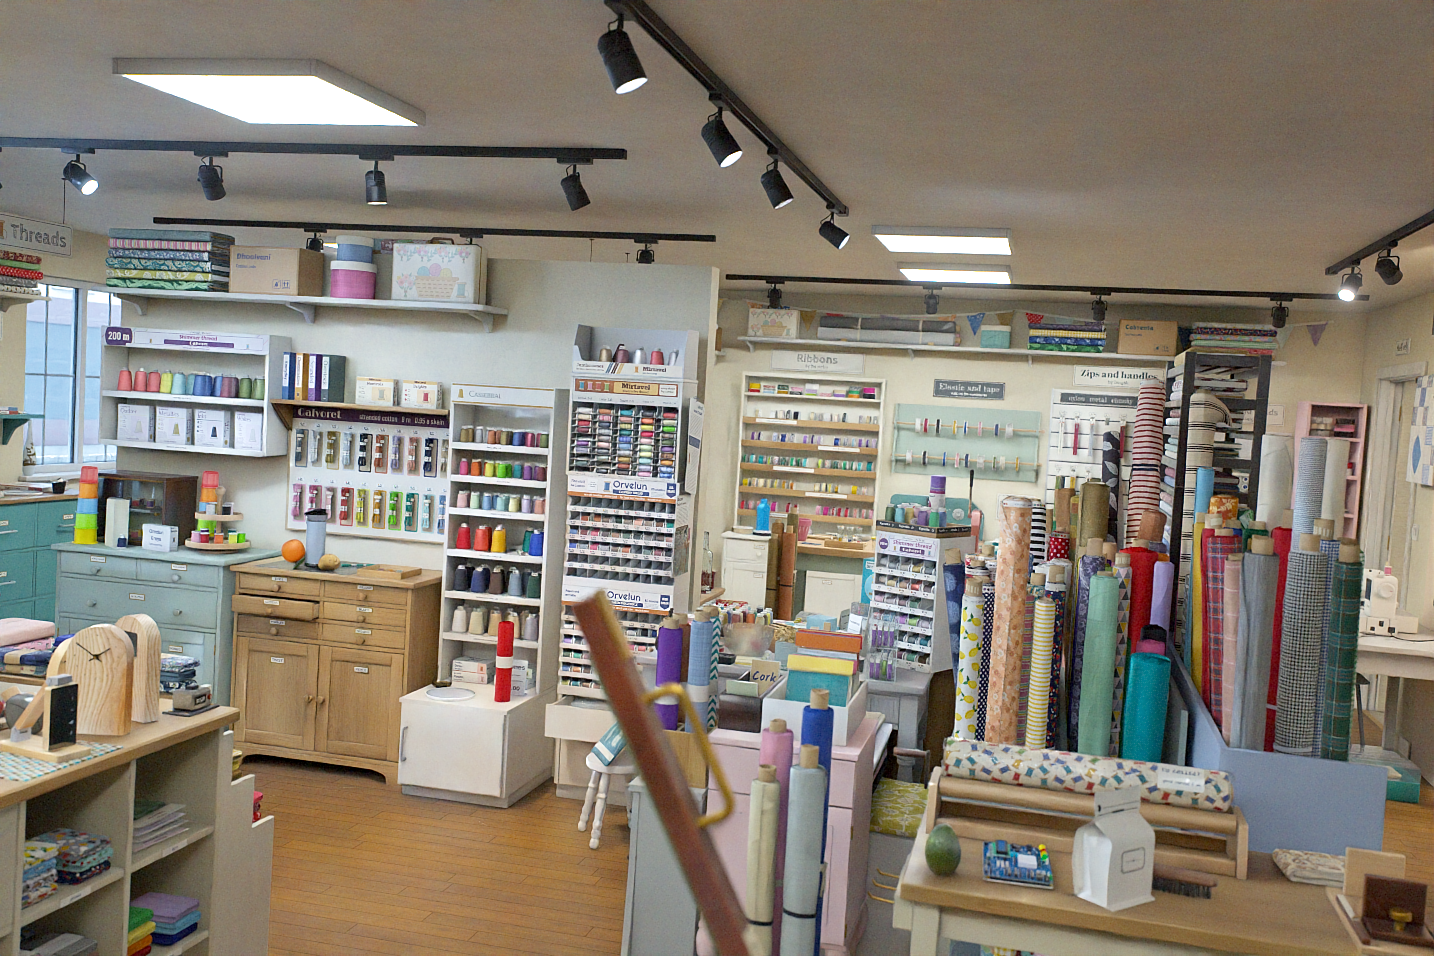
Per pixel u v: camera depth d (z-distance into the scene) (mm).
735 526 9474
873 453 9355
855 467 9515
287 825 4963
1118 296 8441
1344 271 6514
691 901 3613
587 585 5363
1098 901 2460
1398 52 2776
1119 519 4458
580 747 5421
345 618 5539
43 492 7539
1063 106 3395
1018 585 3475
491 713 5236
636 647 5336
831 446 9428
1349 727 2858
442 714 5289
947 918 2529
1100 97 3281
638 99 3595
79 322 8467
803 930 2584
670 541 5272
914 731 4493
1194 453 4283
